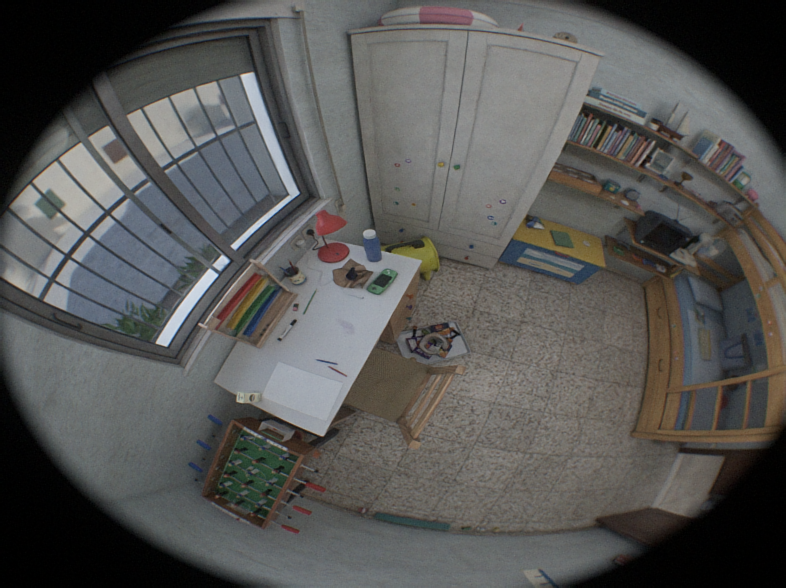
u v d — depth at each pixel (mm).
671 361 1226
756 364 618
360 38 436
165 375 589
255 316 944
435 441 1310
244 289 818
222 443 690
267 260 956
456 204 1429
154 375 539
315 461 1197
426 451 1269
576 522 722
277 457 757
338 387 867
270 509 531
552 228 1770
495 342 1701
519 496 1001
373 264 1188
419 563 412
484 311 1840
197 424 749
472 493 1055
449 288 1951
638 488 796
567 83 462
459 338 1721
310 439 1293
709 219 937
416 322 1791
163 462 484
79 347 266
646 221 1168
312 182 1047
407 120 915
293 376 883
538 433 1299
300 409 808
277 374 884
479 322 1790
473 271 2044
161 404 559
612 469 1008
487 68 521
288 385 861
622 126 699
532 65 435
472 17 271
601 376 1504
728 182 502
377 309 1057
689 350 1100
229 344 924
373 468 1190
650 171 877
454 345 1692
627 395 1382
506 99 653
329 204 1238
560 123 671
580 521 720
